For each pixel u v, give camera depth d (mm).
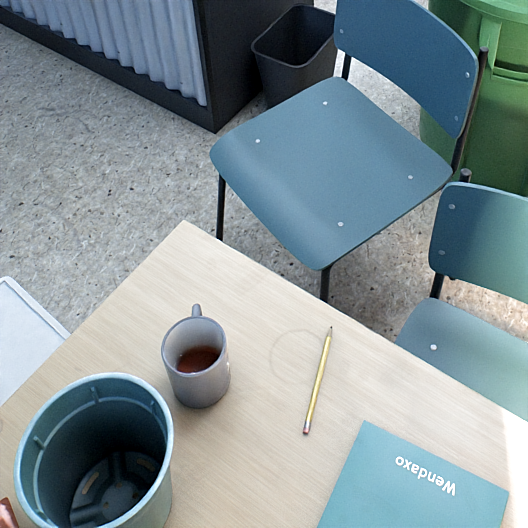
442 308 1380
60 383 992
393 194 1593
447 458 920
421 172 1638
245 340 1039
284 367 1009
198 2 2016
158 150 2299
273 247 2027
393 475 897
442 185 1606
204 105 2309
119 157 2277
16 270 1970
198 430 945
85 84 2530
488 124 1969
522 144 1988
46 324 1398
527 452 926
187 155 2283
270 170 1650
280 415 960
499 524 857
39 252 2013
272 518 869
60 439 842
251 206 1594
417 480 893
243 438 938
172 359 973
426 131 2216
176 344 973
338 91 1836
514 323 1856
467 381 1285
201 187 2187
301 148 1702
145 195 2164
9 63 2614
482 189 1180
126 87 2506
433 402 973
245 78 2383
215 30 2136
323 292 1531
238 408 967
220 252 1150
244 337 1042
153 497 767
